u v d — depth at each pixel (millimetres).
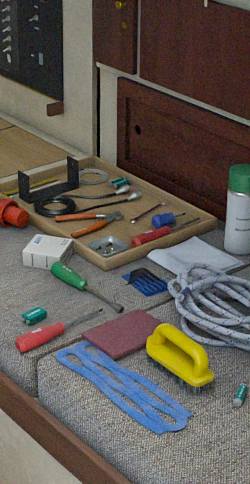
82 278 1910
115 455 1504
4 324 1752
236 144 2030
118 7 2162
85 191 2272
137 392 1561
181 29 2042
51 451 1632
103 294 1854
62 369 1625
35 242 1974
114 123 2393
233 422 1496
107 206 2197
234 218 1964
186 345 1550
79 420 1568
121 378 1597
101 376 1601
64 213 2144
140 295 1852
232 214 1964
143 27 2145
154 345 1631
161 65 2134
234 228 1974
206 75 2023
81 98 2458
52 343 1697
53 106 2512
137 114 2281
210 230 2102
